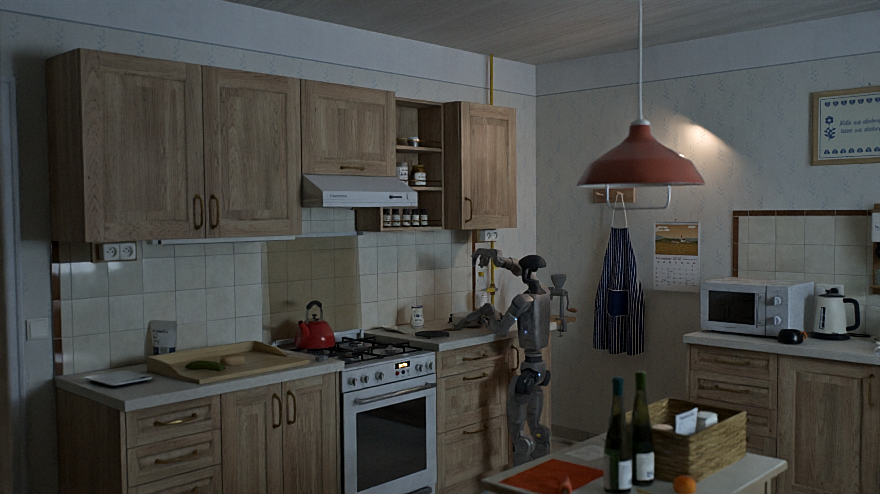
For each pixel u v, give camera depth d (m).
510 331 4.369
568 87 5.329
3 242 1.153
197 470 3.066
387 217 4.373
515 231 5.398
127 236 3.100
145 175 3.147
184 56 3.622
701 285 4.269
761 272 4.481
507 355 4.420
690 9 3.999
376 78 4.461
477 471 4.262
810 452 3.796
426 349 4.025
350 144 3.896
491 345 4.319
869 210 4.088
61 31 3.232
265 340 3.965
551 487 2.330
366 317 4.441
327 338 3.876
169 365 3.213
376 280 4.488
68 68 3.026
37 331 3.182
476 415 4.244
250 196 3.496
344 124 3.866
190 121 3.279
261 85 3.520
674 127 4.817
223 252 3.782
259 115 3.518
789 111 4.351
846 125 4.149
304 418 3.429
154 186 3.175
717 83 4.623
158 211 3.191
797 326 4.051
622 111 5.057
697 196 4.734
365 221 4.308
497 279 5.274
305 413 3.431
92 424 3.004
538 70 5.492
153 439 2.933
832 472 3.732
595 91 5.187
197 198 3.299
